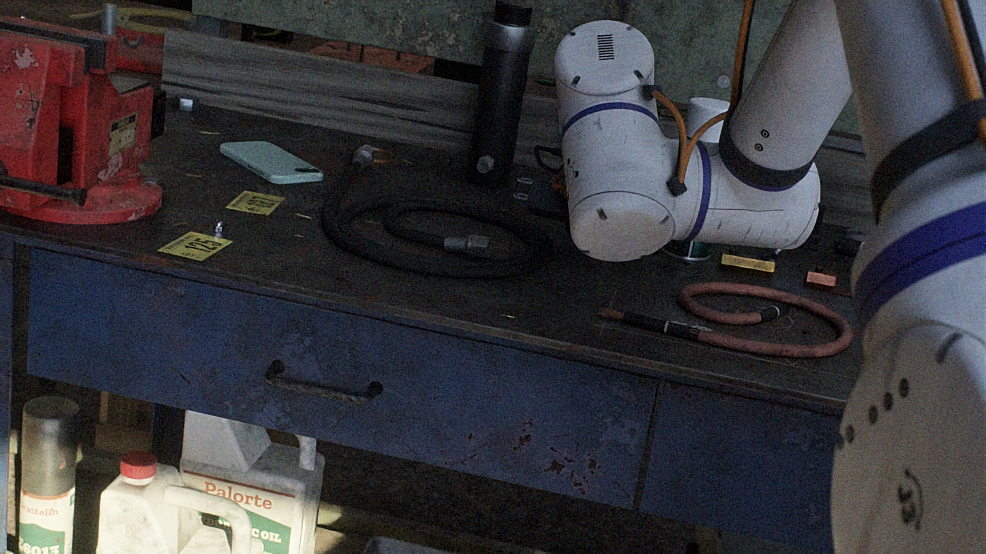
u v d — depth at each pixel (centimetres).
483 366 144.8
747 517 144.3
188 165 173.6
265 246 149.5
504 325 137.9
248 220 156.9
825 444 140.2
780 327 149.0
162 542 170.6
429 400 147.3
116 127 152.1
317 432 151.1
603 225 131.4
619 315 142.9
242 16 200.2
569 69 137.6
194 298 149.0
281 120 201.4
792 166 129.9
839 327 149.5
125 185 152.2
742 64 131.0
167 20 264.4
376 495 277.6
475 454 148.2
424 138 198.2
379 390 147.5
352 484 280.5
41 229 144.5
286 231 155.2
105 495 170.0
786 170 130.2
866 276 66.8
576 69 137.5
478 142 181.9
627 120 134.8
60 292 151.9
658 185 132.1
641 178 131.3
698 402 141.4
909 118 68.7
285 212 161.6
